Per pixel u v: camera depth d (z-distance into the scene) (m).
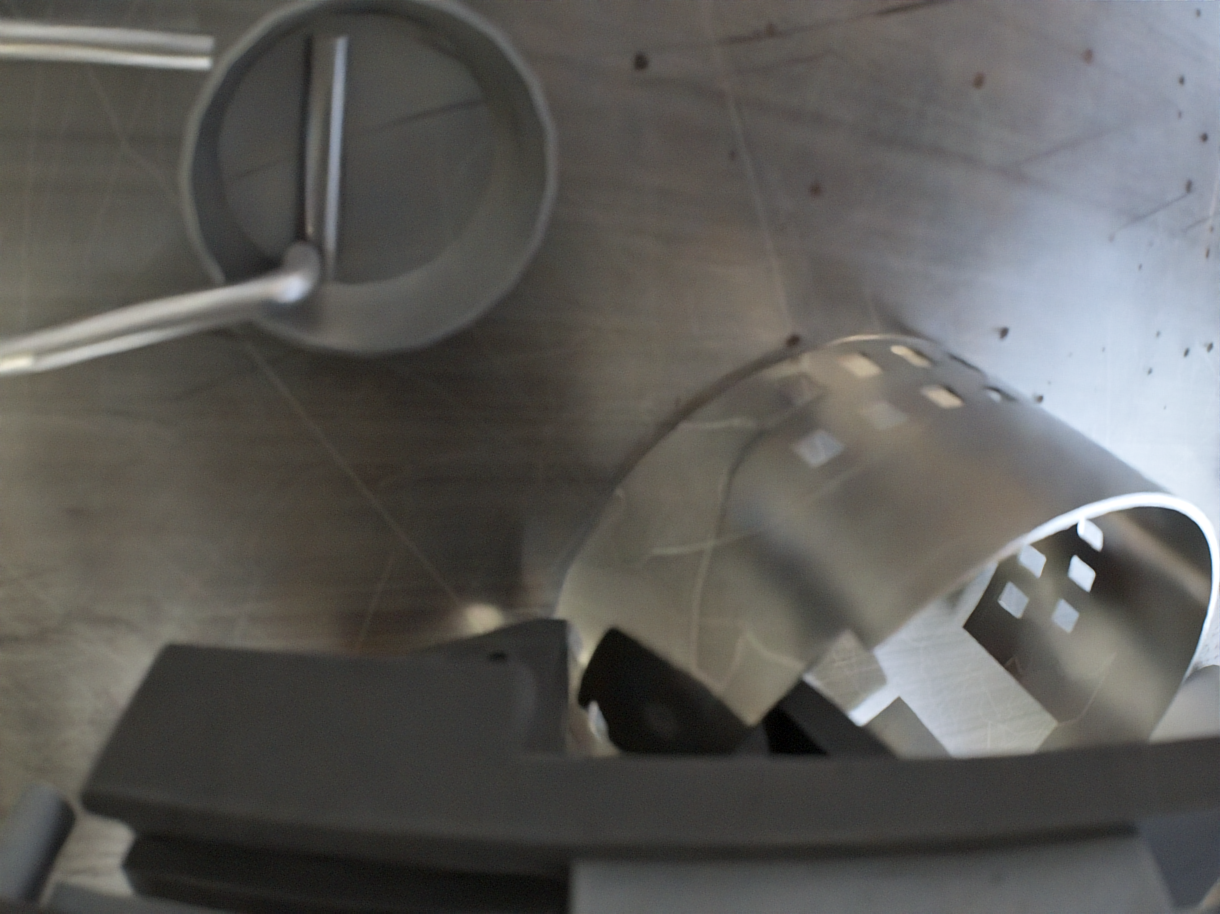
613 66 0.089
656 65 0.091
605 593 0.111
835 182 0.106
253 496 0.099
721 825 0.052
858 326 0.119
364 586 0.111
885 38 0.099
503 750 0.058
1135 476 0.091
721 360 0.114
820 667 0.156
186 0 0.071
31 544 0.090
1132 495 0.085
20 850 0.052
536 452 0.110
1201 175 0.132
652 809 0.054
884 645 0.160
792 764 0.057
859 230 0.111
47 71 0.068
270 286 0.070
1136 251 0.134
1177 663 0.120
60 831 0.055
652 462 0.113
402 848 0.053
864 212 0.110
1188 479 0.178
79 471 0.089
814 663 0.083
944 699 0.180
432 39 0.080
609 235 0.099
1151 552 0.119
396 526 0.108
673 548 0.103
